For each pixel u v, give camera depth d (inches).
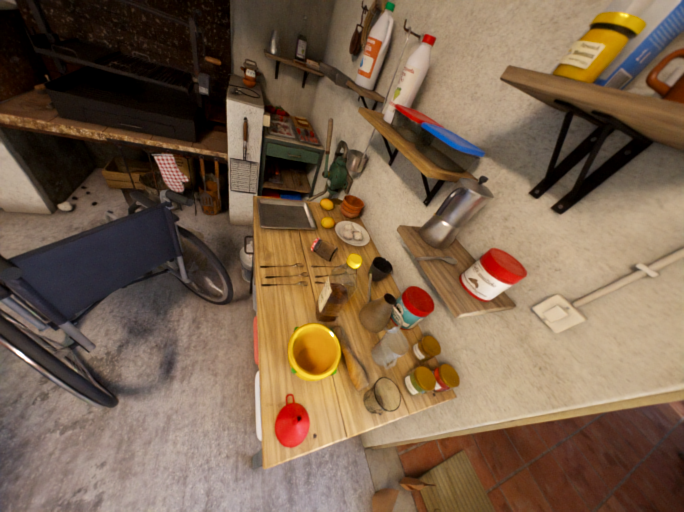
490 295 19.78
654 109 10.06
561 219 18.95
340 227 44.00
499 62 23.78
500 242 23.30
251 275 58.87
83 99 50.82
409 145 26.90
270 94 79.66
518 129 22.02
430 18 32.70
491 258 18.79
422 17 34.18
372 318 28.71
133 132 57.12
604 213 16.75
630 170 15.70
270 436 19.34
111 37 59.41
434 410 30.56
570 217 18.44
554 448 60.23
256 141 63.13
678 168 14.01
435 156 27.01
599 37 12.54
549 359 19.48
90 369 43.08
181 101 69.90
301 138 71.23
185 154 59.40
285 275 32.07
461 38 27.96
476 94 26.02
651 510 56.73
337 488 41.93
